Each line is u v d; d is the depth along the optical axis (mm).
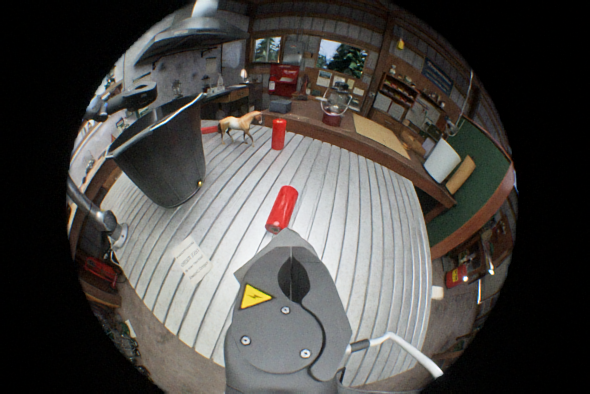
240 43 1323
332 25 909
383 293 267
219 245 311
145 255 227
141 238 249
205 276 250
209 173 442
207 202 364
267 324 52
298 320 55
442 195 671
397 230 392
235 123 458
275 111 798
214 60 1215
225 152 512
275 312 60
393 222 410
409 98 1500
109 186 399
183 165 267
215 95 1175
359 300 258
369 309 243
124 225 232
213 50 1023
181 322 169
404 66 1034
